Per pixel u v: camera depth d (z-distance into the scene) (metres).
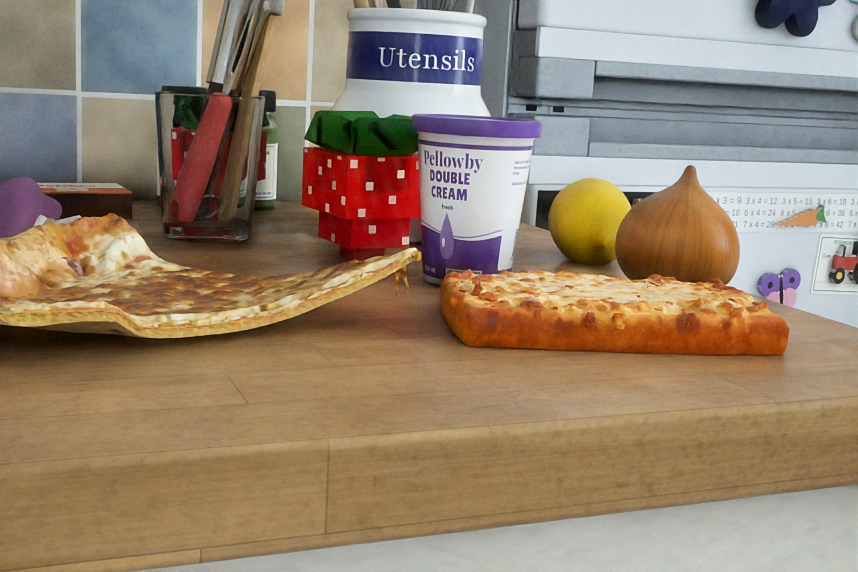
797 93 1.090
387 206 0.649
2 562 0.312
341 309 0.535
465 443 0.363
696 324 0.479
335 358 0.442
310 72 0.963
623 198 0.712
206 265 0.634
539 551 0.411
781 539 0.457
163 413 0.360
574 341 0.475
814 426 0.422
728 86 1.056
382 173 0.645
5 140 0.877
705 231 0.594
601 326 0.475
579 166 0.967
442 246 0.599
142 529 0.326
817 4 1.010
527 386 0.417
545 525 0.409
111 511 0.321
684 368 0.458
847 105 1.117
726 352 0.483
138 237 0.579
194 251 0.680
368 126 0.633
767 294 1.071
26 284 0.492
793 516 0.457
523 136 0.582
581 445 0.381
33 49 0.871
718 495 0.410
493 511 0.373
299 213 0.891
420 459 0.358
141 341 0.452
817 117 1.136
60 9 0.873
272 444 0.338
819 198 1.079
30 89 0.878
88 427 0.343
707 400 0.412
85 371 0.404
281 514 0.343
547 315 0.474
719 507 0.441
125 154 0.915
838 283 1.103
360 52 0.750
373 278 0.495
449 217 0.592
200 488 0.330
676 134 1.045
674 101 1.036
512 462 0.372
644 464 0.394
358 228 0.653
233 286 0.530
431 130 0.583
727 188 1.035
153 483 0.324
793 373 0.460
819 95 1.101
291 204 0.948
